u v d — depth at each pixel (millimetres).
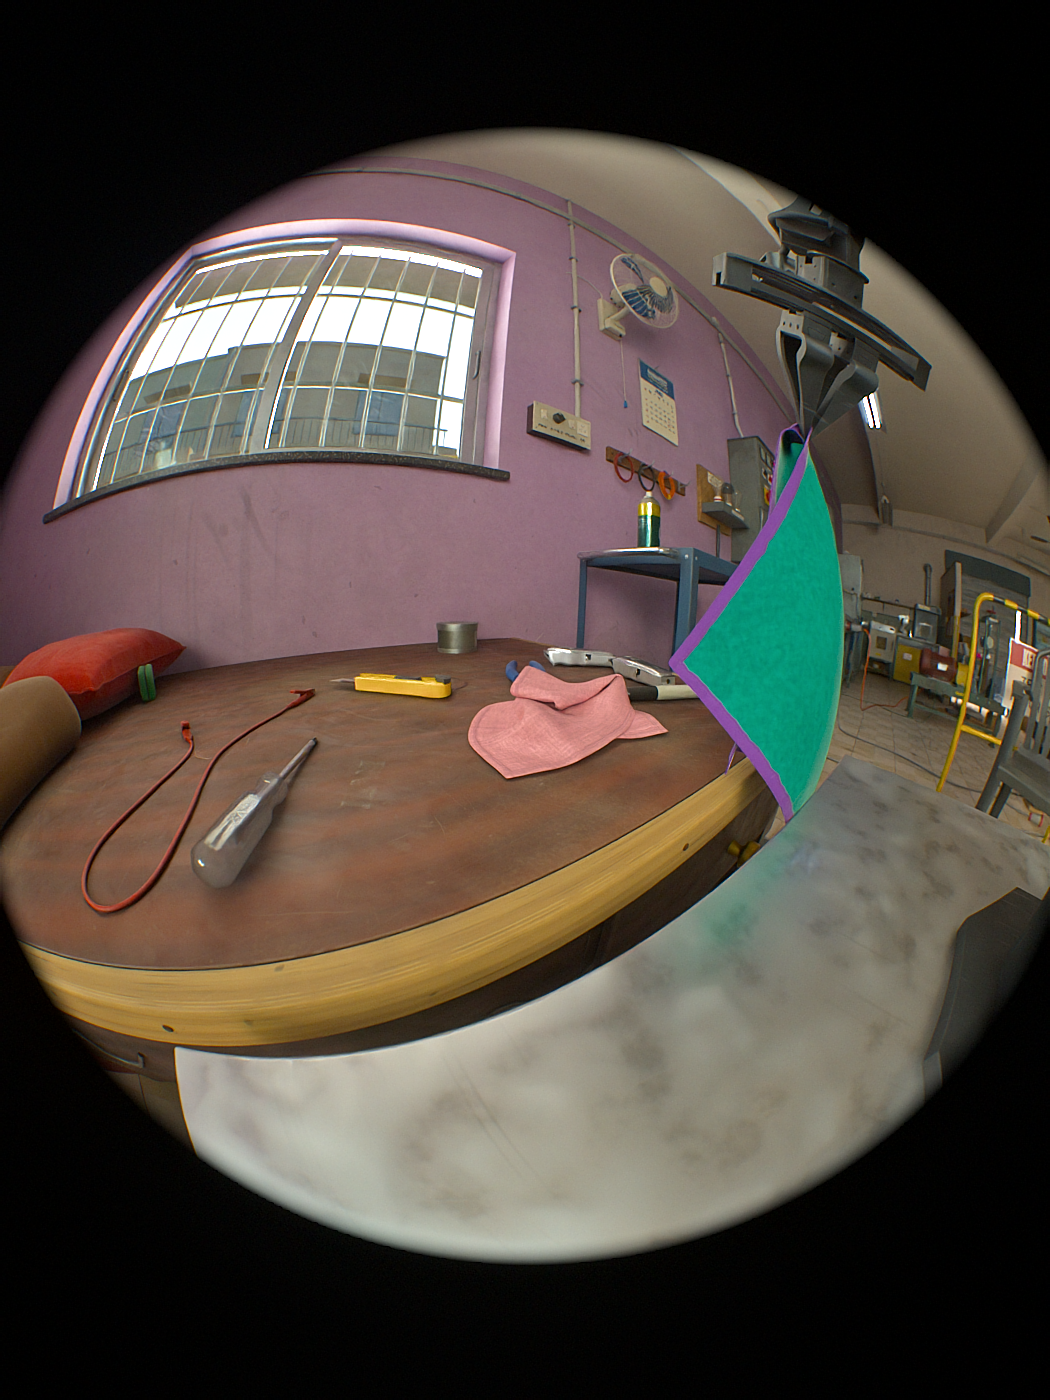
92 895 53
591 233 658
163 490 409
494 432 901
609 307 877
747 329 1447
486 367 861
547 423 905
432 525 858
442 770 254
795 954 82
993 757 981
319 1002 76
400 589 858
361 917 119
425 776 243
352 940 106
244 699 391
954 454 1099
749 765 262
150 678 346
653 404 1171
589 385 990
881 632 4101
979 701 1301
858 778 203
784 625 162
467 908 133
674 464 1343
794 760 163
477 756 280
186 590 532
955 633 2314
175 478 420
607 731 319
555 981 208
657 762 275
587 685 385
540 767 259
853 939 77
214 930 85
